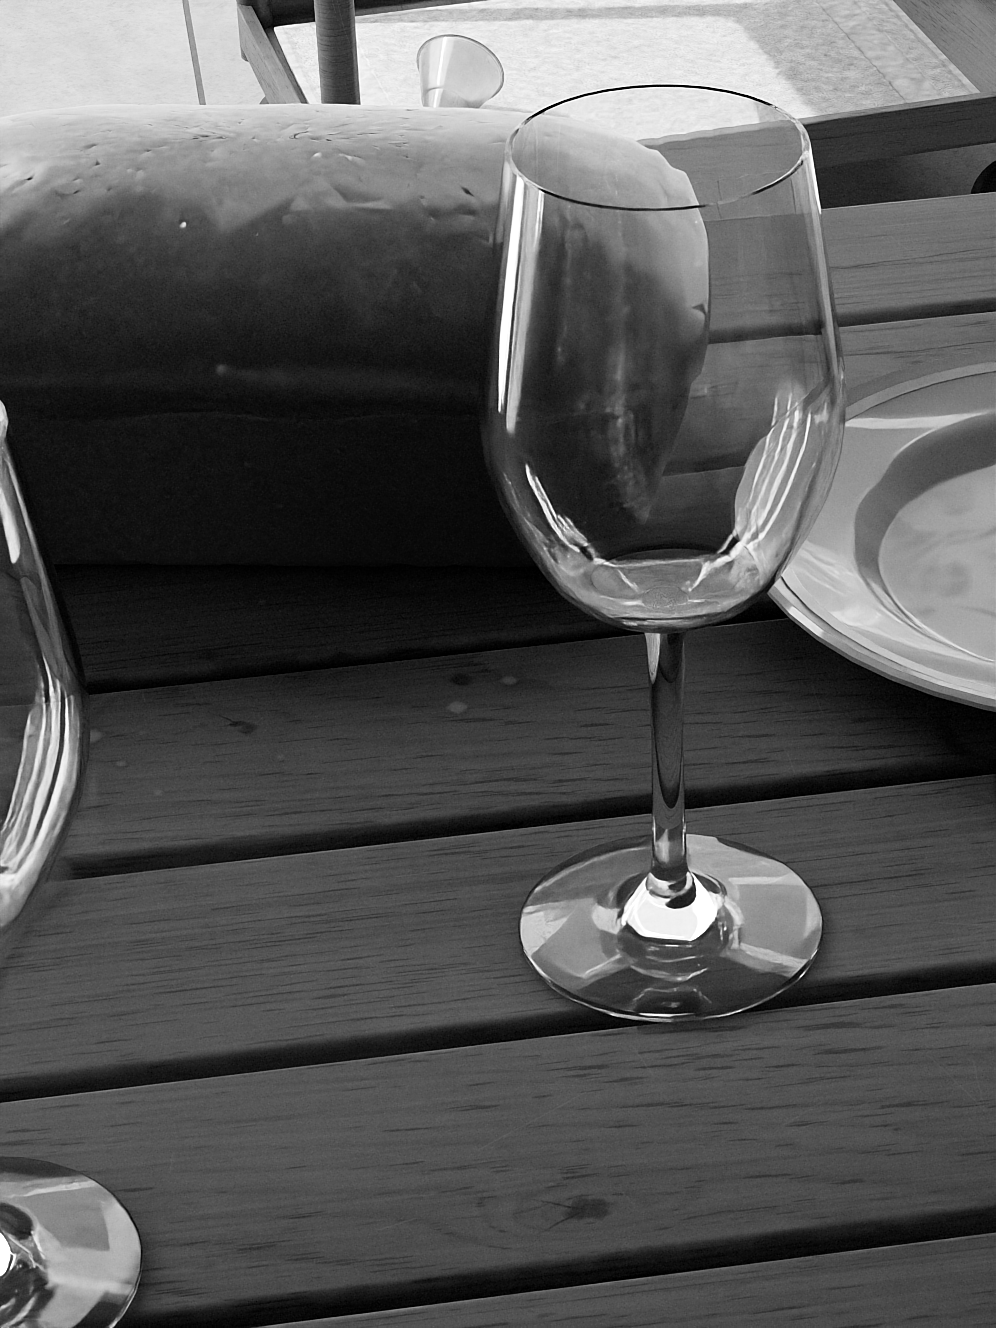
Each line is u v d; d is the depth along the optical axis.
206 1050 0.777
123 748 0.881
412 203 0.920
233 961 0.804
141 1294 0.710
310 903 0.822
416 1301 0.711
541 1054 0.770
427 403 0.902
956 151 2.954
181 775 0.870
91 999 0.794
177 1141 0.750
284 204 0.921
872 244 1.109
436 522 0.934
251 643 0.922
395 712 0.890
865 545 0.931
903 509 0.954
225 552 0.947
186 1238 0.724
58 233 0.920
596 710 0.887
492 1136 0.747
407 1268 0.713
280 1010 0.788
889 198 2.880
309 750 0.877
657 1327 0.695
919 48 2.816
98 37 3.254
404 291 0.903
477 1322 0.698
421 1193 0.732
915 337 1.055
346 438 0.919
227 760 0.875
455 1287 0.711
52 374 0.908
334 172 0.929
